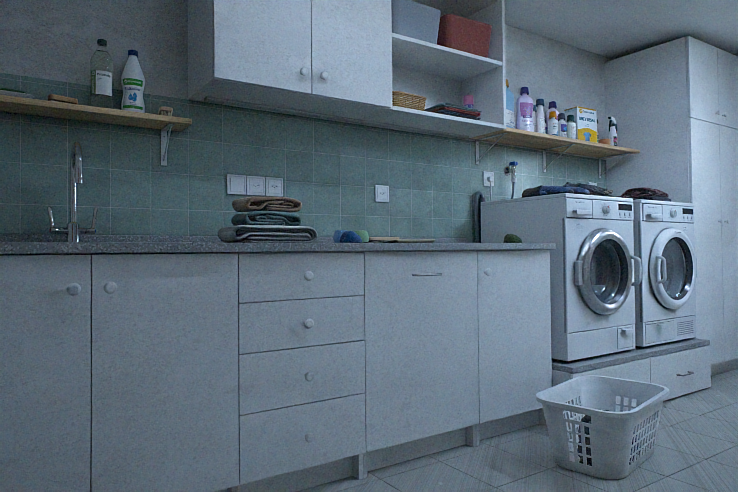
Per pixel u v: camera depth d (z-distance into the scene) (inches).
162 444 65.15
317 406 76.82
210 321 68.69
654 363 118.56
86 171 82.10
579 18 131.72
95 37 83.54
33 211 78.20
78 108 76.01
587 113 141.20
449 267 91.20
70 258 60.23
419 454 90.03
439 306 89.78
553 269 108.54
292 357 74.86
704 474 82.06
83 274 60.91
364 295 81.80
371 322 82.23
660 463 86.43
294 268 75.34
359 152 109.47
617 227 115.85
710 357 140.15
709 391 129.62
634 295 118.81
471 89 122.65
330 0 90.81
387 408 83.49
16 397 57.16
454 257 91.88
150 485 64.29
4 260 56.86
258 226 77.94
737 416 110.16
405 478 81.64
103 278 62.02
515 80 136.28
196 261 67.90
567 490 77.07
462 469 84.80
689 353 126.96
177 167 89.56
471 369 93.44
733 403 119.52
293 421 74.71
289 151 100.88
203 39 83.92
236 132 95.30
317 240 103.34
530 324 102.10
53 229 76.26
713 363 140.96
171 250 65.34
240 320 70.87
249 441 71.16
